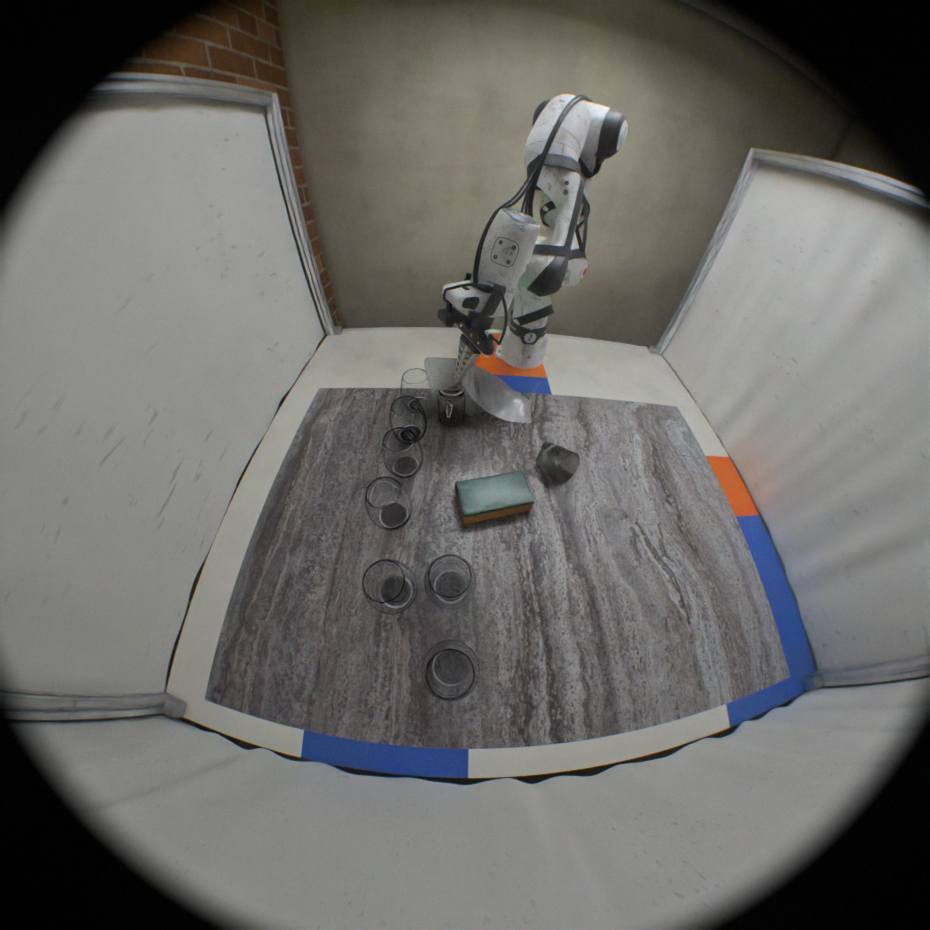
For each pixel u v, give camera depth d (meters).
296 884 0.086
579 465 0.650
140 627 0.298
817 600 0.381
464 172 0.829
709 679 0.366
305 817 0.173
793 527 0.475
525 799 0.244
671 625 0.432
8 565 0.118
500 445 0.678
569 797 0.239
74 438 0.216
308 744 0.309
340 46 0.424
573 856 0.140
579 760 0.311
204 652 0.365
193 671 0.341
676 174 0.735
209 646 0.373
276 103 0.376
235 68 0.302
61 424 0.196
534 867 0.127
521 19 0.377
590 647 0.418
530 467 0.642
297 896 0.076
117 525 0.286
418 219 0.978
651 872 0.096
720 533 0.545
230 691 0.335
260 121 0.388
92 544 0.241
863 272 0.257
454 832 0.186
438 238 1.048
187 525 0.427
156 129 0.189
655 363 0.964
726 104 0.460
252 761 0.247
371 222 0.975
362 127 0.670
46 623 0.152
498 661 0.407
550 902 0.087
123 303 0.261
